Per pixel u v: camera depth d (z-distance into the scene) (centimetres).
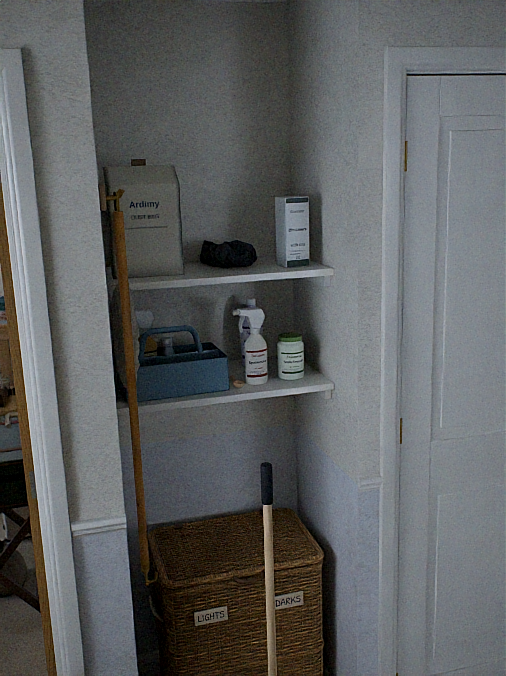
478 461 213.9
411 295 195.7
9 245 167.4
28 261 164.9
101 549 187.4
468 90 187.0
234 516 248.0
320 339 221.3
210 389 207.4
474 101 188.1
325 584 239.1
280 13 220.8
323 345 219.3
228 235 231.7
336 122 193.7
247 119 225.2
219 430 246.0
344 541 218.3
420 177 188.7
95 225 168.9
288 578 219.9
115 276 198.2
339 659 233.0
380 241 189.3
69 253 168.7
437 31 180.8
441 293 199.1
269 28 220.9
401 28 178.1
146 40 212.2
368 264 189.8
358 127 180.8
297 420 251.0
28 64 157.6
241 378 220.6
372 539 209.4
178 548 229.6
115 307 185.1
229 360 241.3
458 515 216.8
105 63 210.6
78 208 167.0
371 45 177.1
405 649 222.1
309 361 233.0
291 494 259.0
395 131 181.8
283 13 221.0
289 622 223.6
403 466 207.2
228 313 237.6
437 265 196.8
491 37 185.0
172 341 234.5
